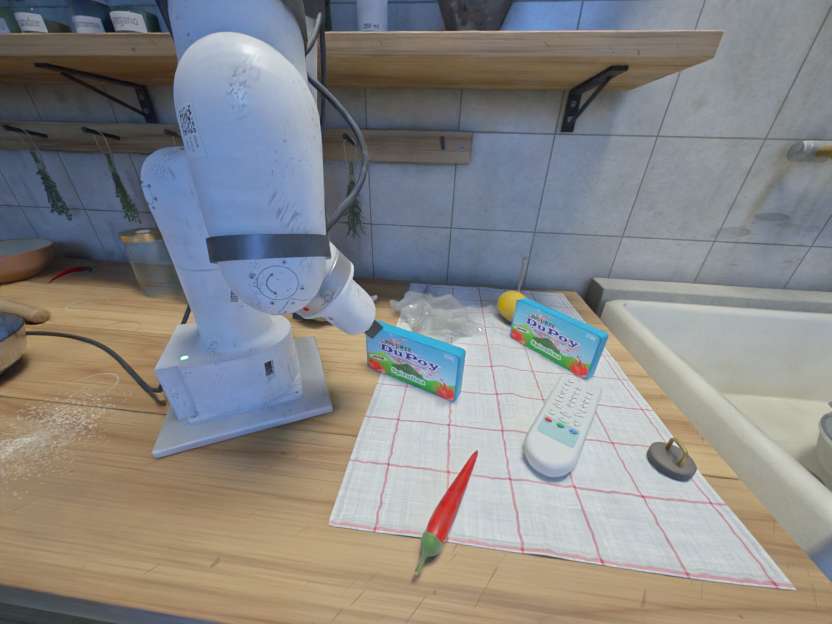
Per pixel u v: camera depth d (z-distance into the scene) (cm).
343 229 77.5
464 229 74.1
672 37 38.4
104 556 24.7
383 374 45.9
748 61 54.6
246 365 35.1
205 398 34.9
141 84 65.8
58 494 29.0
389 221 75.3
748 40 53.3
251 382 36.3
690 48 38.6
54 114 72.1
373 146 65.8
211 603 22.3
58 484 29.9
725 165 62.2
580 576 24.4
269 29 18.4
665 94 58.0
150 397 40.6
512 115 62.2
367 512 28.2
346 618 21.8
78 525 26.7
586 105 53.0
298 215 20.0
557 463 30.5
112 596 22.5
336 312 30.1
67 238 87.9
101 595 22.6
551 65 43.8
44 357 47.6
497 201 70.3
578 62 42.1
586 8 53.7
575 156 64.4
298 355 48.0
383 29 47.9
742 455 35.4
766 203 64.6
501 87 58.3
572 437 33.4
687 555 25.8
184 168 27.4
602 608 22.7
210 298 32.5
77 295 67.6
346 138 59.5
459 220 73.3
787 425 66.1
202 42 15.9
